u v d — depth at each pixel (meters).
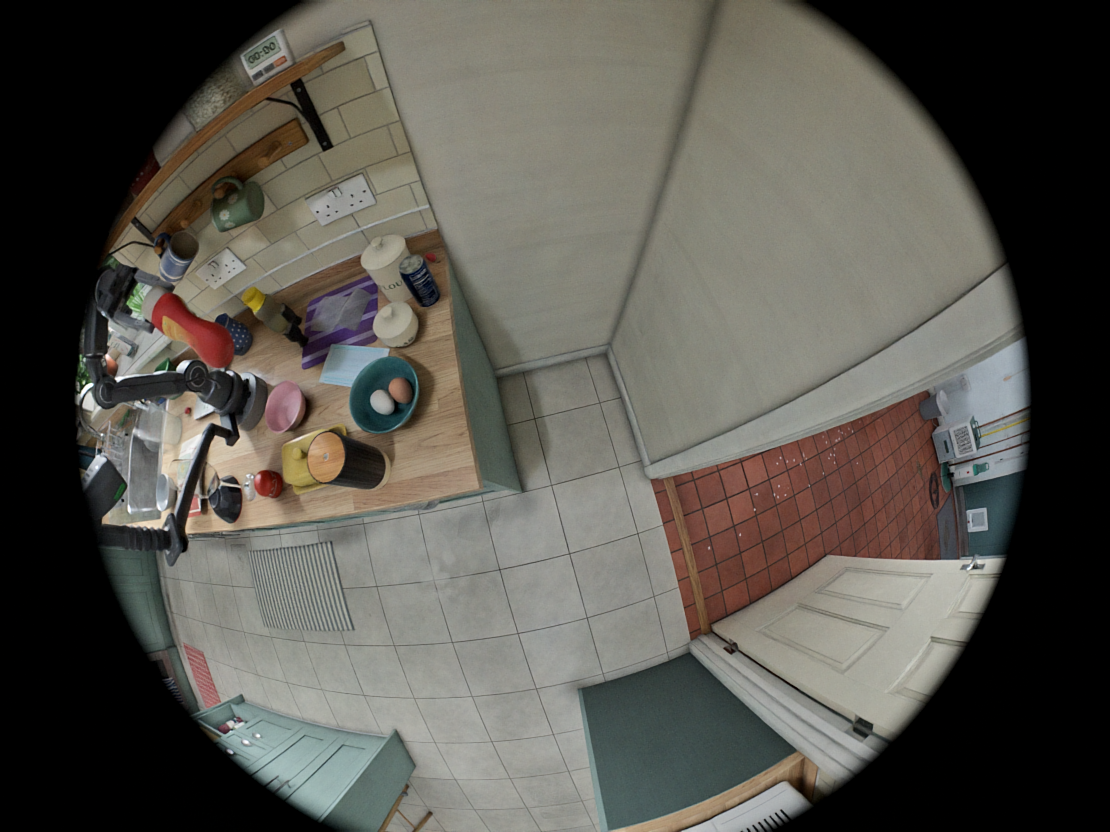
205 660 0.869
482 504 1.392
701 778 0.395
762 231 0.435
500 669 1.143
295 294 0.647
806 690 0.497
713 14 0.218
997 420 0.791
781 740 0.400
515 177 0.589
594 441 1.486
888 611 0.546
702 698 0.779
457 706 1.060
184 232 0.287
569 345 1.475
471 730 1.011
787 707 0.484
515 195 0.639
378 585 1.250
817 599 0.931
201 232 0.336
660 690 0.930
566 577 1.294
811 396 0.419
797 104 0.228
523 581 1.286
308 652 1.080
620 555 1.324
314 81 0.227
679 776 0.433
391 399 0.548
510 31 0.268
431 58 0.283
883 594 0.650
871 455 1.446
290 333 0.565
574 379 1.580
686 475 1.436
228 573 1.165
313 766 0.500
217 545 1.213
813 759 0.260
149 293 0.169
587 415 1.524
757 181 0.392
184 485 0.263
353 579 1.250
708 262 0.629
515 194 0.636
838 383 0.355
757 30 0.182
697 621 1.211
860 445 1.469
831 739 0.272
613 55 0.333
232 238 0.405
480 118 0.429
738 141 0.382
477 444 0.630
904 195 0.157
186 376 0.353
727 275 0.580
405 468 0.545
